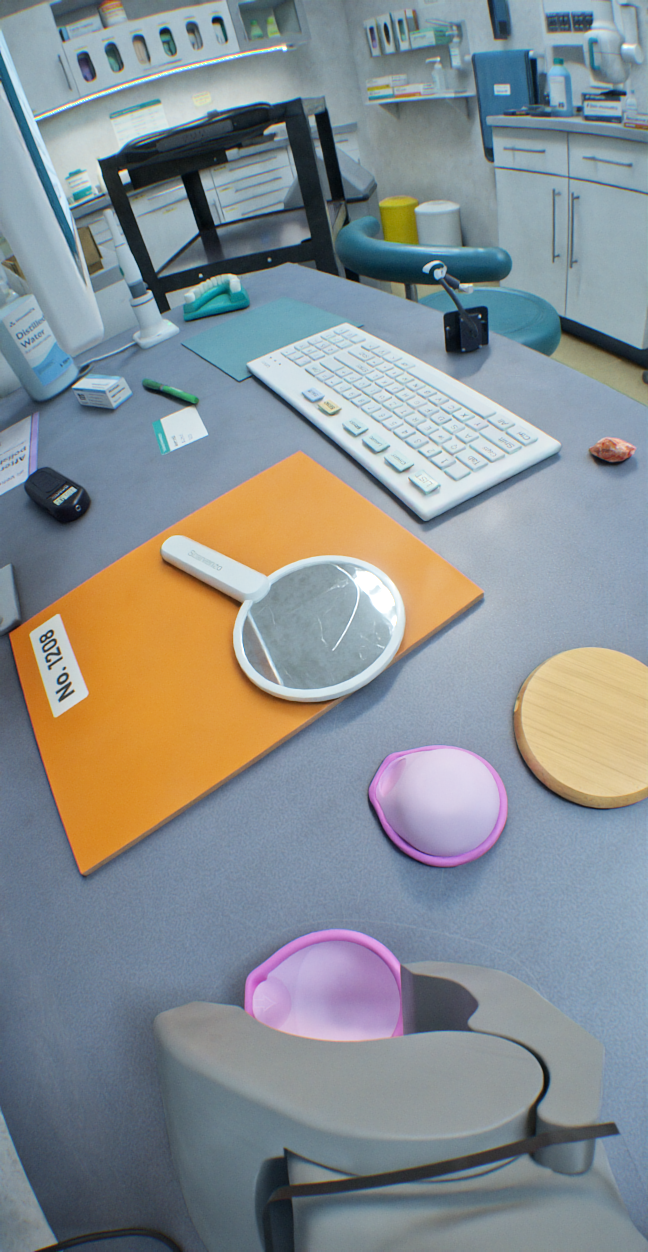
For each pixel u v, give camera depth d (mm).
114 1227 161
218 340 716
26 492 549
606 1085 175
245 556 414
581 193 1480
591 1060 82
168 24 1560
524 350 544
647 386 1697
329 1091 85
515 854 252
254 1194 80
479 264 722
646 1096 166
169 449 552
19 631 421
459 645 334
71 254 116
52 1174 180
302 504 438
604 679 287
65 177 2111
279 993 217
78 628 407
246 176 2129
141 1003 239
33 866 297
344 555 393
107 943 262
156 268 2252
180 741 326
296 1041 108
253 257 1290
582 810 257
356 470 461
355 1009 222
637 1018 189
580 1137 57
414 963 176
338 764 303
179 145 1028
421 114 2219
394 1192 63
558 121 1317
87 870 285
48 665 390
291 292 796
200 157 1101
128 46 1571
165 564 429
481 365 537
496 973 139
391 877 259
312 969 230
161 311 1429
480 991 126
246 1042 108
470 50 1672
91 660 383
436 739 300
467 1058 93
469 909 241
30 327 652
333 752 309
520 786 273
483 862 253
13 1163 181
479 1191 60
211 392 616
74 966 255
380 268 802
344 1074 91
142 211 2032
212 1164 90
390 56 2046
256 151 2040
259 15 1852
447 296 1094
